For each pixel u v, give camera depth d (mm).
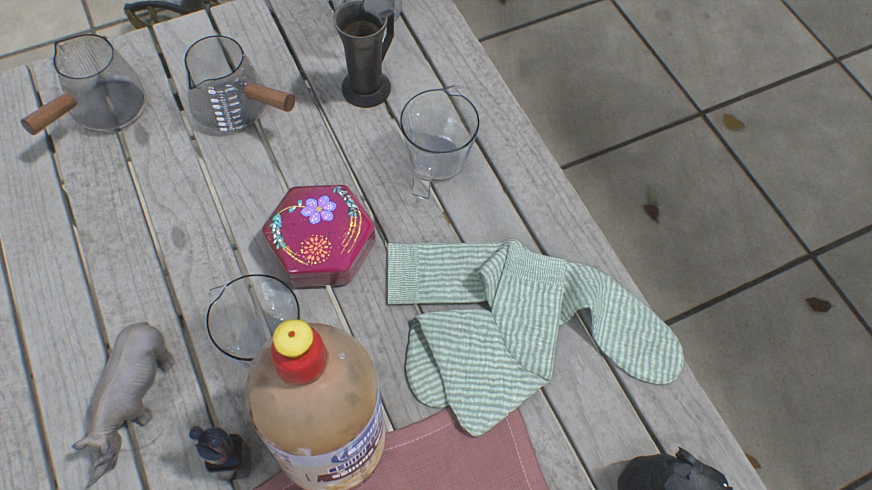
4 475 592
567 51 1773
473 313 652
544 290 675
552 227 715
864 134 1682
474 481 600
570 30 1806
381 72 760
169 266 683
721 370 1407
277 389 450
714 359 1417
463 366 637
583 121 1675
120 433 611
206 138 752
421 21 836
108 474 595
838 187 1612
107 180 725
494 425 615
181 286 674
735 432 1352
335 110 773
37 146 741
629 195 1586
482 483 599
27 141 744
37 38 1743
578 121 1675
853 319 1465
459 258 690
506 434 618
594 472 607
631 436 622
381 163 744
